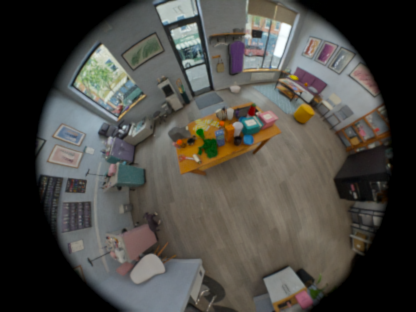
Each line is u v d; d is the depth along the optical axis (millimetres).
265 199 1113
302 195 962
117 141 1436
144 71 988
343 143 901
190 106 2221
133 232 747
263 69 1772
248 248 863
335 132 1075
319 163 1031
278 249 728
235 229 1033
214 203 1242
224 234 1029
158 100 1876
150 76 1168
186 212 1252
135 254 524
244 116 759
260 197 1142
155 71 1124
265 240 859
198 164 697
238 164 1392
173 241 1066
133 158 1956
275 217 969
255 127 587
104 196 905
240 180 1297
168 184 1487
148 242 860
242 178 1302
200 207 1252
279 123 1520
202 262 852
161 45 660
